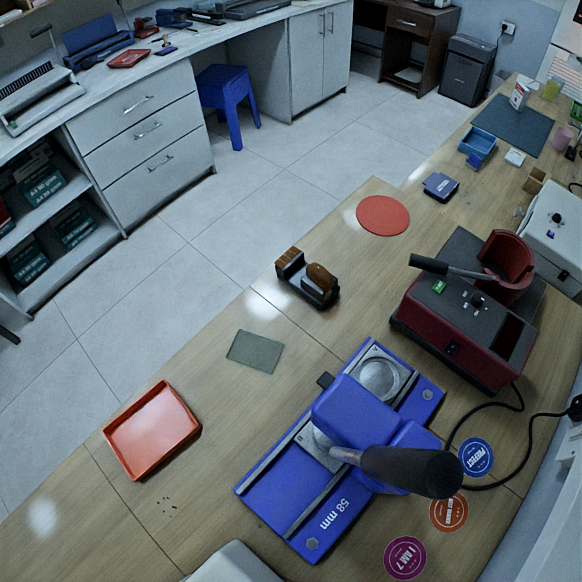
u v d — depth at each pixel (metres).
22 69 1.366
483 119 1.126
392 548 0.428
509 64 2.351
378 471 0.200
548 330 0.607
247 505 0.461
